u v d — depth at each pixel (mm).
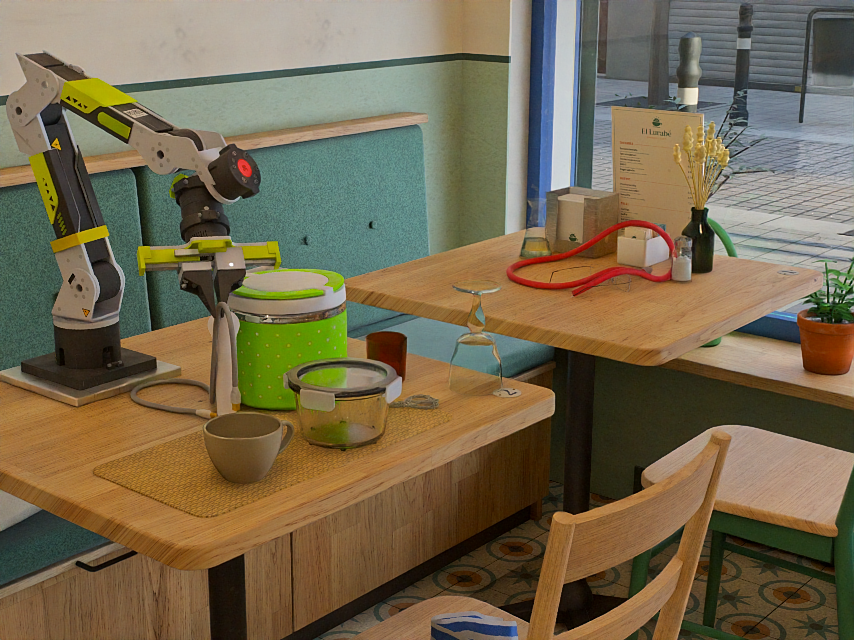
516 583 2975
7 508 2052
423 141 3386
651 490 1424
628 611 1495
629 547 1423
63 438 1736
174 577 2338
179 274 1760
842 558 2183
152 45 2670
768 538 2265
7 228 2405
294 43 2974
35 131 1874
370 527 2746
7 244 2408
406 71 3287
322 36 3039
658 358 2145
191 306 2757
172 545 1434
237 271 1757
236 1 2821
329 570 2667
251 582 2495
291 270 1934
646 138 2737
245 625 1977
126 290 2624
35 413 1828
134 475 1611
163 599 2326
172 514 1507
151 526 1476
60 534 2115
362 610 2841
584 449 2666
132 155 2604
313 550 2618
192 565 1432
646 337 2198
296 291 1808
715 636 2350
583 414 2645
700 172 2612
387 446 1715
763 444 2535
